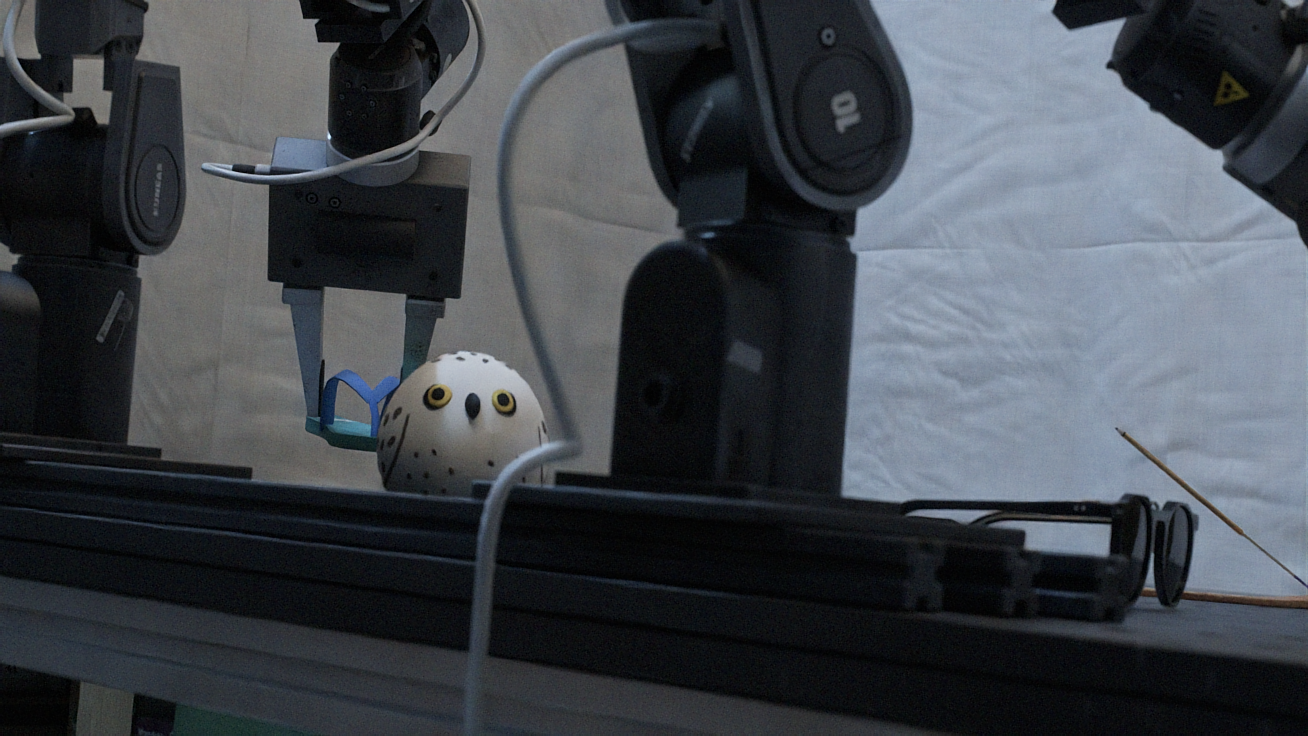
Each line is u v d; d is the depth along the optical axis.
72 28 1.107
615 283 2.001
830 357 0.762
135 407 1.658
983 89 1.953
